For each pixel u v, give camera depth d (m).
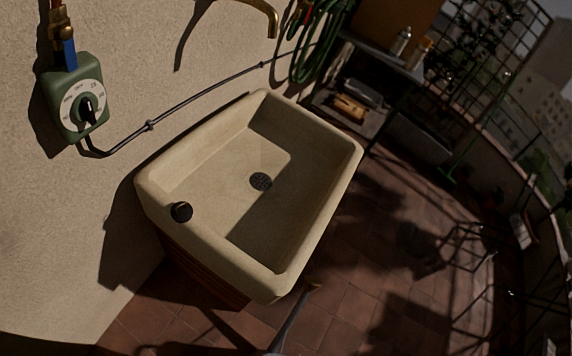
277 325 0.952
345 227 1.373
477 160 2.033
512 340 1.203
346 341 0.985
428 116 2.028
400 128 2.005
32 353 0.265
